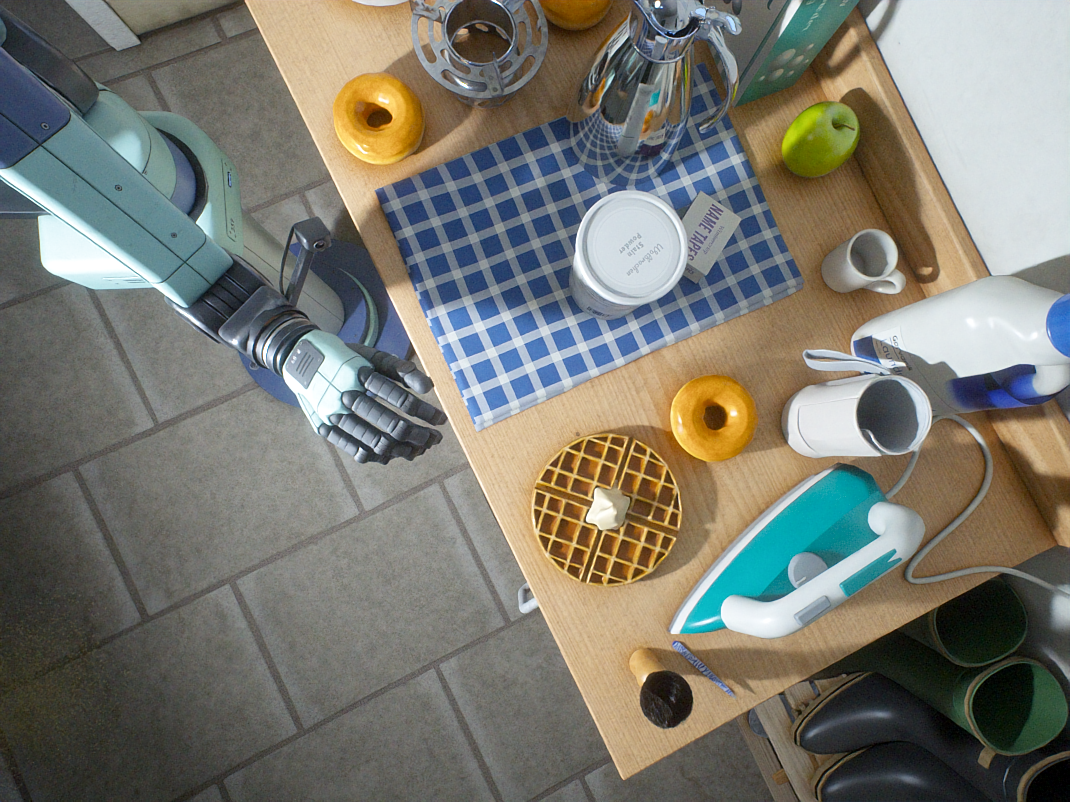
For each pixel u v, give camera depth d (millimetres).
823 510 575
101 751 1399
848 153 610
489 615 1487
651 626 620
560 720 1485
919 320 544
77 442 1436
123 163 387
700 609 588
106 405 1447
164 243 428
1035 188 529
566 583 616
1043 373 486
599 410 631
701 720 618
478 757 1466
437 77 579
